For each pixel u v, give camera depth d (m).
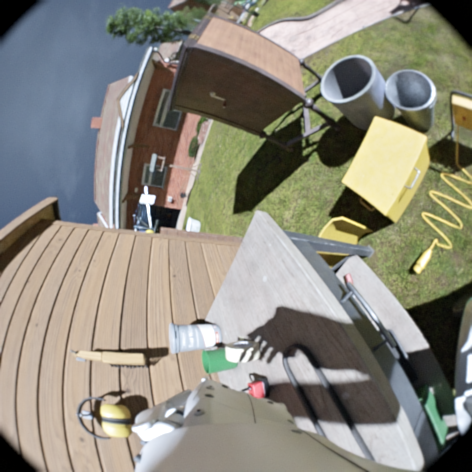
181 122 5.719
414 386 0.238
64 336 0.395
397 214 0.608
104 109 9.063
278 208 1.658
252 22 3.042
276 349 0.317
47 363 0.264
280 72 0.726
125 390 0.373
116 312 0.613
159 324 0.665
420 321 0.432
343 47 0.735
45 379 0.210
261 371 0.342
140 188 6.802
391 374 0.154
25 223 0.588
